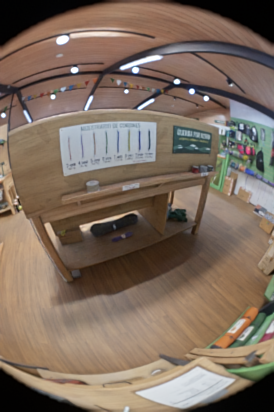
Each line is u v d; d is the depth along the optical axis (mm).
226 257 1491
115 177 939
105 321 883
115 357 524
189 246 1723
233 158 2818
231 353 143
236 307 848
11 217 2152
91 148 763
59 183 769
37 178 677
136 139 866
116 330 806
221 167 3010
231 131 2425
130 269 1443
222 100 3388
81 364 356
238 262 1382
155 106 5796
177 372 107
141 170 1007
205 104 4959
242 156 2408
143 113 786
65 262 1231
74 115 604
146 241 1549
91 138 731
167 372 147
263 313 475
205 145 1178
